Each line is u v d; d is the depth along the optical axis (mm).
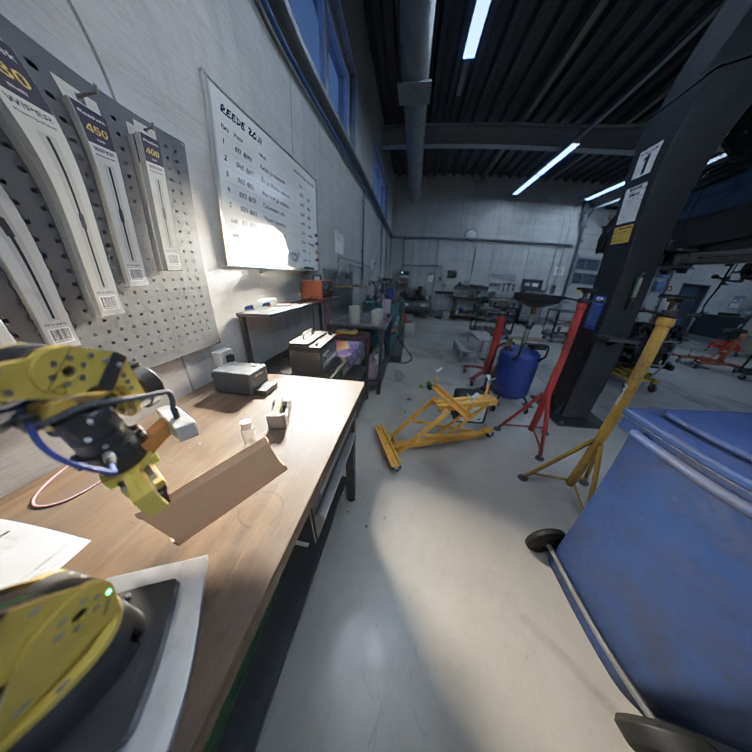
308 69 1260
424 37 1788
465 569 1019
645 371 966
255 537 404
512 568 1011
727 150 1539
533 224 6788
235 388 911
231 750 469
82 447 212
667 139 1280
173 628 261
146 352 723
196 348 926
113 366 226
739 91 1155
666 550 546
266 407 844
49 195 419
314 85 1390
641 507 631
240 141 949
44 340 458
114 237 561
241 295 1179
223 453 611
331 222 2275
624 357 3000
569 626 780
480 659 707
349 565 1039
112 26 512
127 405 256
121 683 213
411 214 7288
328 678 662
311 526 673
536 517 1268
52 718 181
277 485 522
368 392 2775
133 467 250
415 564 1047
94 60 485
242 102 918
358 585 956
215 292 1008
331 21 1769
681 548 515
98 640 203
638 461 660
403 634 785
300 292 1838
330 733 567
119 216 555
